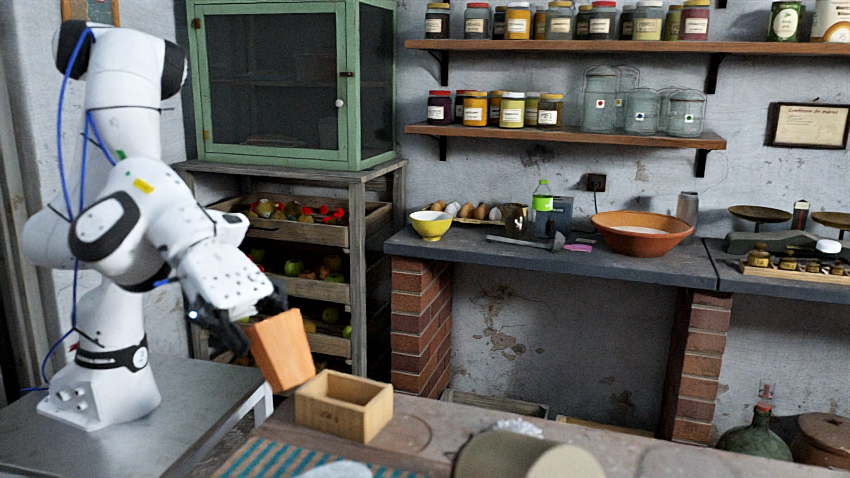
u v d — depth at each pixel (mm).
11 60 1606
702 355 1786
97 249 840
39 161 1674
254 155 2125
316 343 2153
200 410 1176
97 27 1018
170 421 1137
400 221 2370
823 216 1875
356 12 1890
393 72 2239
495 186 2267
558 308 2313
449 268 2331
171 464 1015
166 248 849
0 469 1010
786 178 1963
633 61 2017
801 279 1653
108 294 1071
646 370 2269
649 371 2266
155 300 2170
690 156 2035
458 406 991
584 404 2376
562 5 1817
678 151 2042
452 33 2172
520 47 1855
